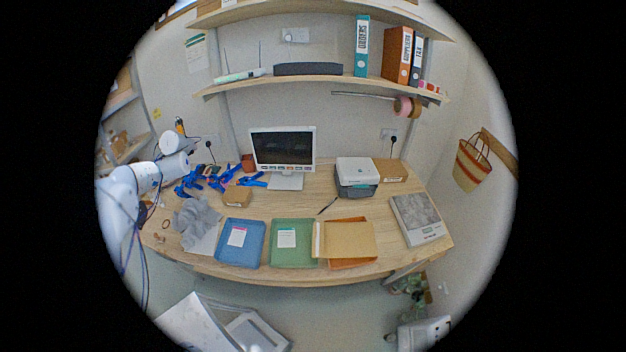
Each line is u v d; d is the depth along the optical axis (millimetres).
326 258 534
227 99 735
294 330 841
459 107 693
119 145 554
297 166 779
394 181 810
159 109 694
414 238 521
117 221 135
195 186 792
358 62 457
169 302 795
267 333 723
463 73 531
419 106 596
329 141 928
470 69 471
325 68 473
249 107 777
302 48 589
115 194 142
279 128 655
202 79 638
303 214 689
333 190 792
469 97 571
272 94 739
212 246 550
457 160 707
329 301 1038
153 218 611
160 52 454
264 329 746
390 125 848
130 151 566
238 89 706
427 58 515
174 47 468
